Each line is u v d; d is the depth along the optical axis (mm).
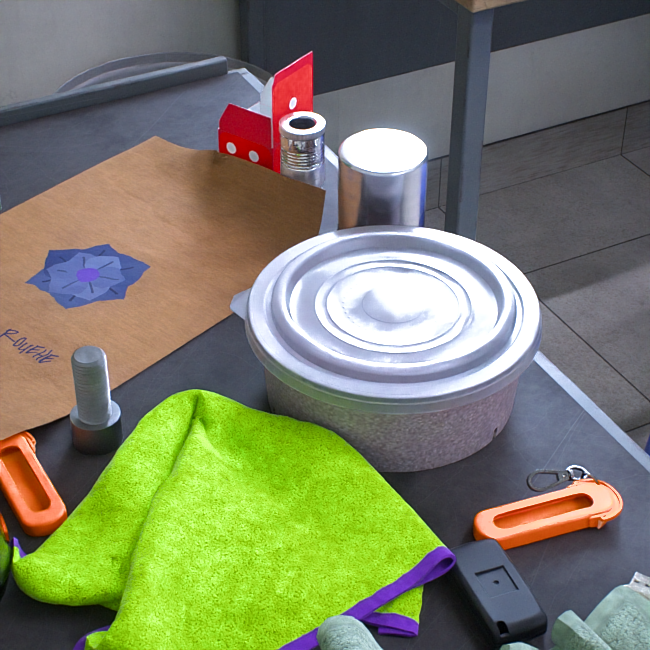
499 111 2532
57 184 1110
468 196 1712
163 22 2123
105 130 1177
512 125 2565
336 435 834
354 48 2261
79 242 1044
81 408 852
